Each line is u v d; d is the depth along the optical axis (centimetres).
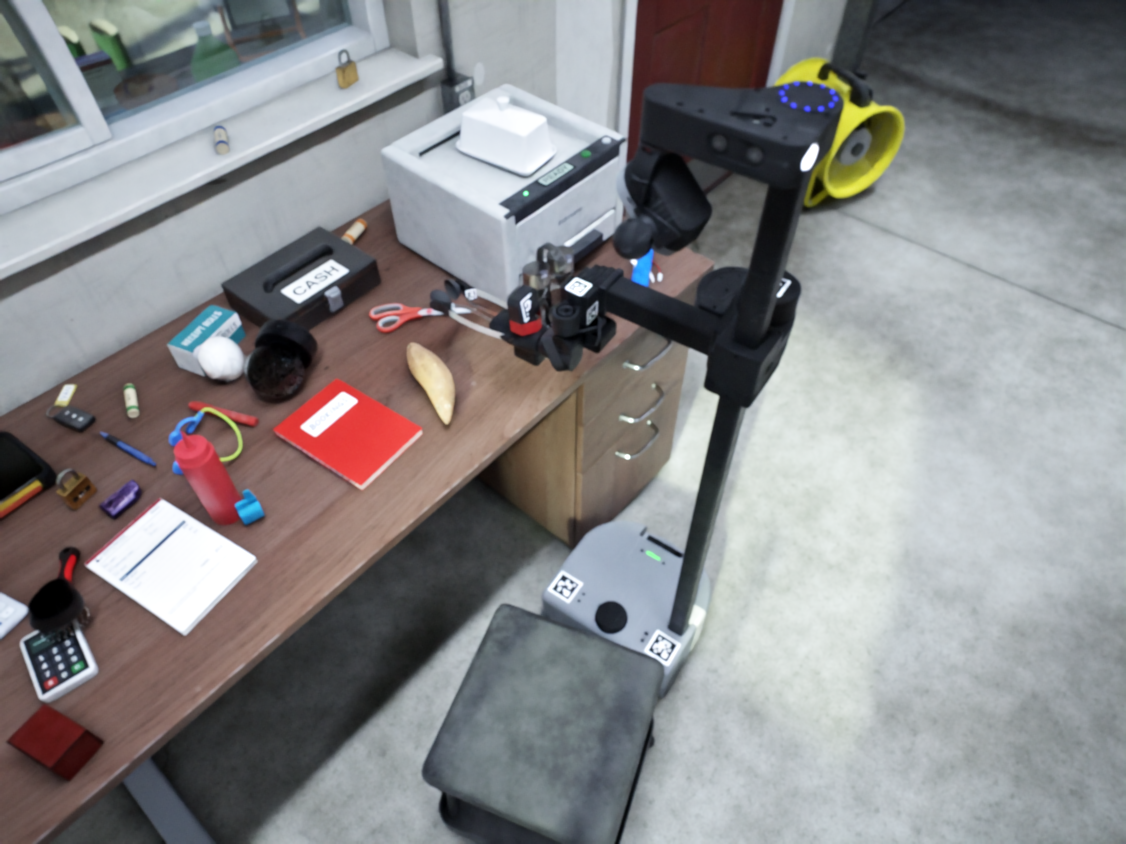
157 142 147.1
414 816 166.1
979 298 274.4
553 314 120.5
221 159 145.8
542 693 142.8
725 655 189.2
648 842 163.0
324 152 165.2
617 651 148.0
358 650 189.9
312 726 178.2
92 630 113.7
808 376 250.0
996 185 319.5
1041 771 172.8
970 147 338.3
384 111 171.9
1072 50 394.6
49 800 99.4
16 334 135.7
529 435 183.3
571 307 121.4
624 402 175.3
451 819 157.4
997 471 225.5
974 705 181.8
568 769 134.3
